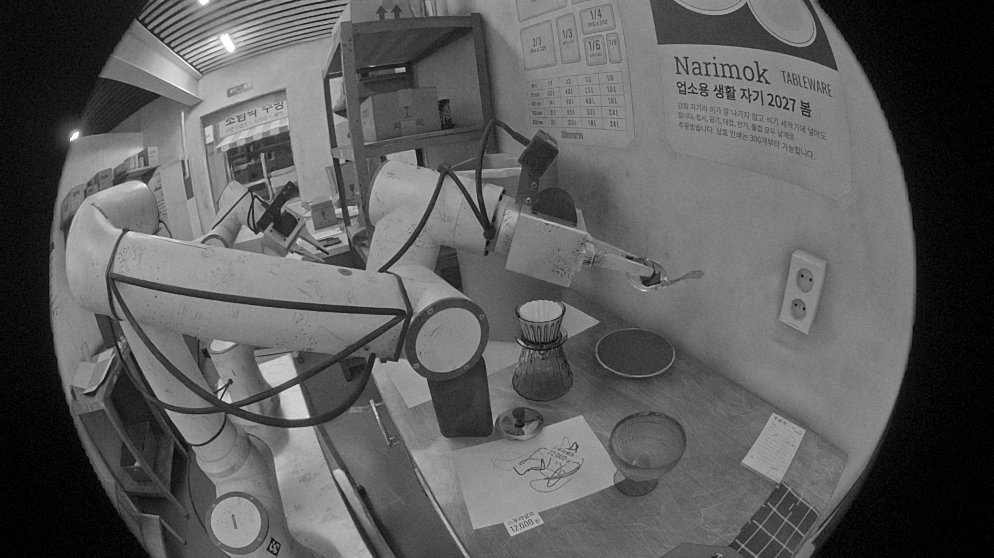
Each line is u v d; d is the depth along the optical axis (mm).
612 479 491
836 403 363
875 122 170
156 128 2765
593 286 999
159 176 3023
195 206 3368
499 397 712
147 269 186
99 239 154
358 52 1232
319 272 283
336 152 1465
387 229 400
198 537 904
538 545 405
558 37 793
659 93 612
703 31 450
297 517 525
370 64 1544
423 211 390
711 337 668
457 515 469
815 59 256
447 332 324
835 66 215
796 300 440
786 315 453
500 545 413
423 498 1360
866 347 297
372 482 1443
